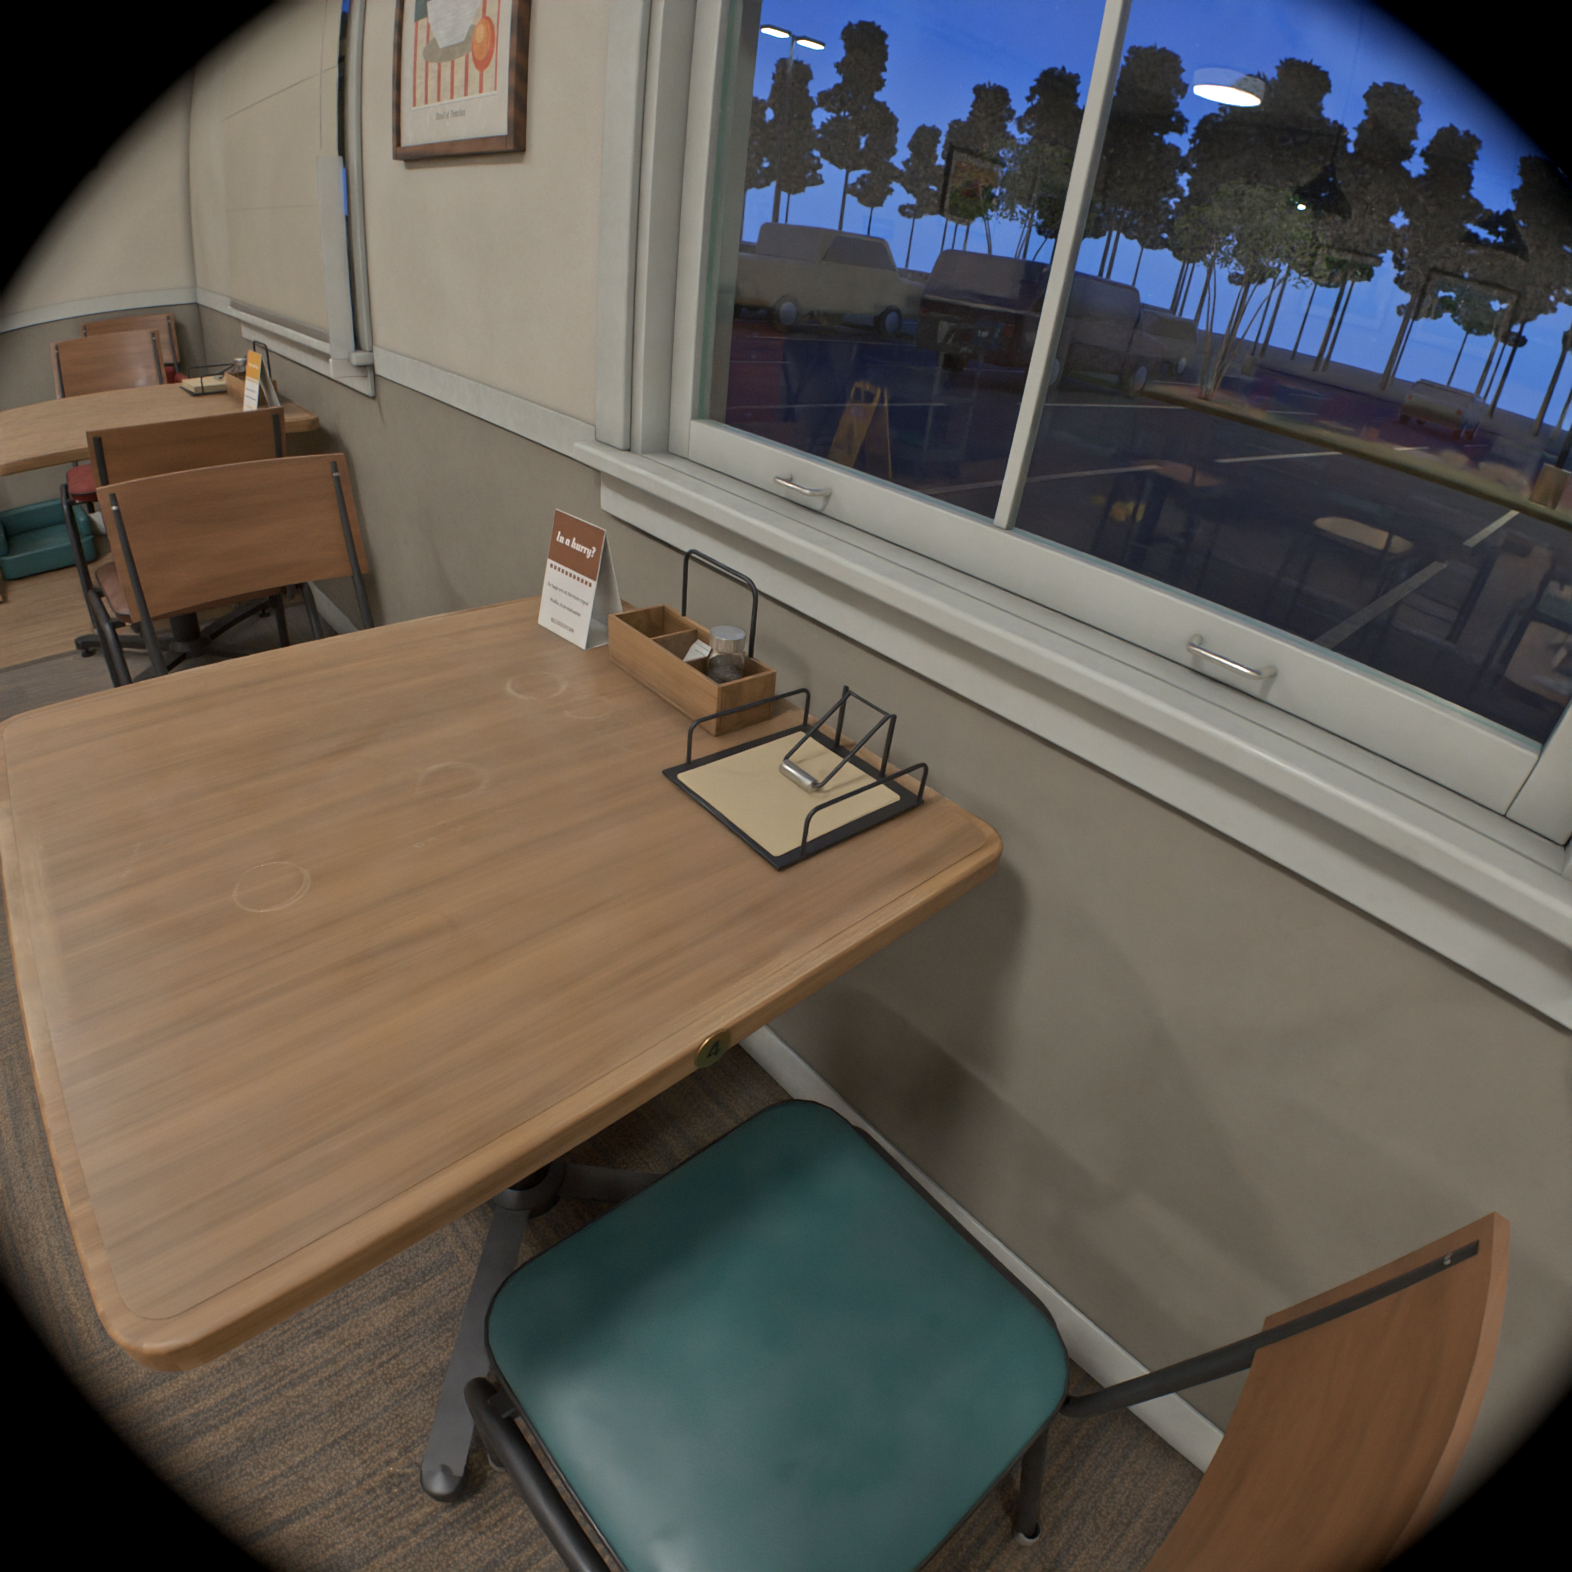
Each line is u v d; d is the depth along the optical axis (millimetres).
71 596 2601
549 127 1066
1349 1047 689
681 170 980
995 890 932
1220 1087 798
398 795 737
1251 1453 410
